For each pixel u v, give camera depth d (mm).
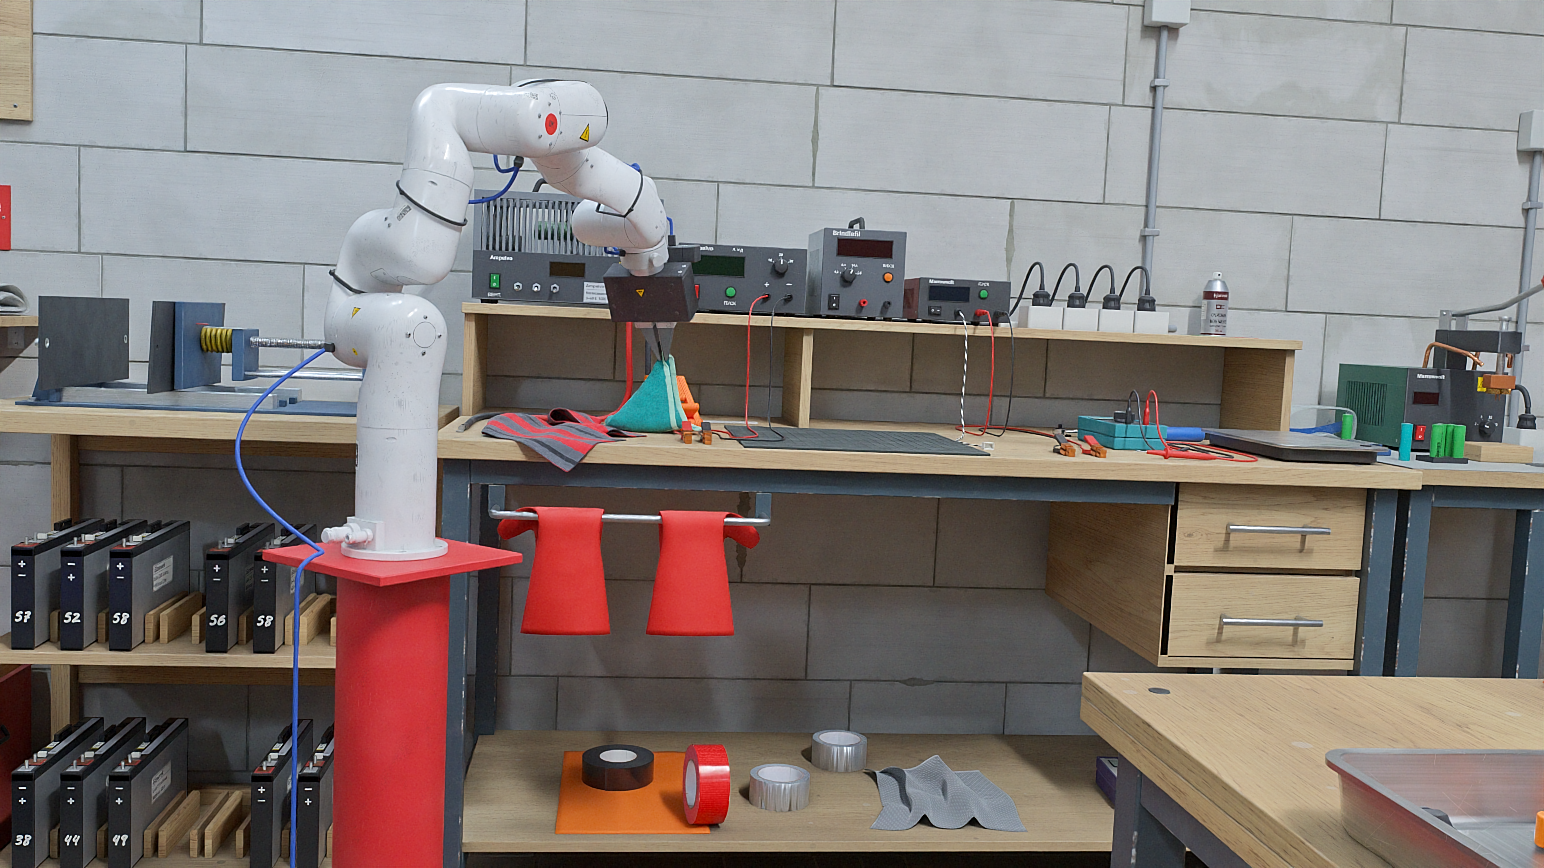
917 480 2042
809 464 1990
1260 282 2757
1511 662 2264
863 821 2232
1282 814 709
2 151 2462
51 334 2128
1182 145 2712
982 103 2659
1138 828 932
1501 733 879
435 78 2537
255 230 2524
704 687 2700
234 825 2383
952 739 2701
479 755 2475
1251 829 727
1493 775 701
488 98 1621
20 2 2426
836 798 2335
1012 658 2767
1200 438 2495
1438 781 697
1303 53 2724
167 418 2092
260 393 2395
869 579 2718
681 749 2562
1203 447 2381
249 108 2503
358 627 1562
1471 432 2493
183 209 2506
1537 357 2841
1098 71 2680
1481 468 2205
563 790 2307
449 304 2576
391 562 1549
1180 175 2717
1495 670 2894
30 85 2442
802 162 2629
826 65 2618
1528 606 2241
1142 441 2247
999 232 2686
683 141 2599
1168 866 937
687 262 2106
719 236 2622
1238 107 2718
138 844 2215
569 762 2452
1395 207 2774
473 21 2534
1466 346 2425
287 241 2532
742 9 2590
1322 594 2155
